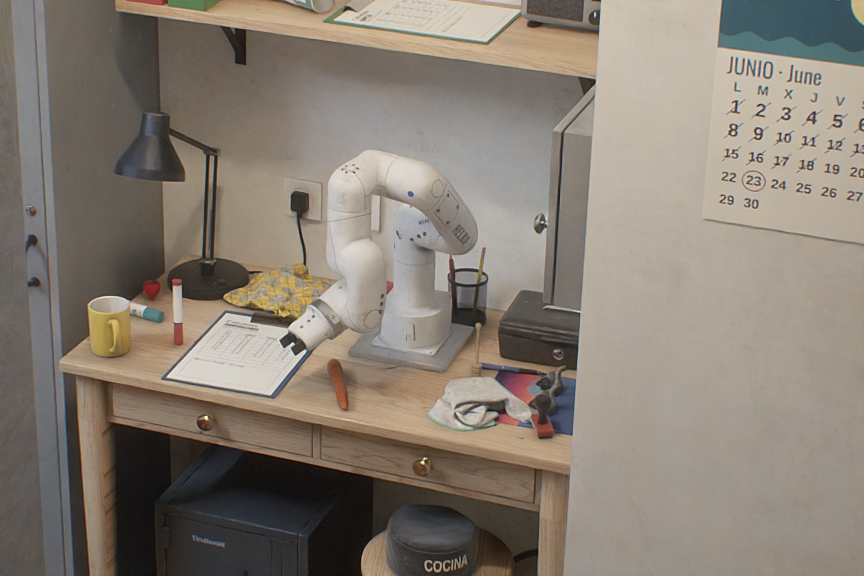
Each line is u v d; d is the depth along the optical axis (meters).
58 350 3.993
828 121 2.951
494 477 3.666
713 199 3.061
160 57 4.180
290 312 4.020
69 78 3.833
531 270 4.072
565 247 3.249
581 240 3.234
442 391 3.794
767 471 3.211
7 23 2.178
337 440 3.755
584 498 3.349
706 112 3.013
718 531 3.284
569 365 3.883
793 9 2.905
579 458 3.322
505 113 3.958
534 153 3.969
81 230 3.982
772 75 2.954
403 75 4.003
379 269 3.629
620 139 3.078
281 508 4.091
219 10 3.772
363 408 3.724
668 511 3.302
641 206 3.109
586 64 3.543
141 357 3.887
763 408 3.170
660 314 3.169
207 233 4.308
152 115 3.821
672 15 2.974
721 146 3.024
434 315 3.894
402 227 3.836
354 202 3.602
